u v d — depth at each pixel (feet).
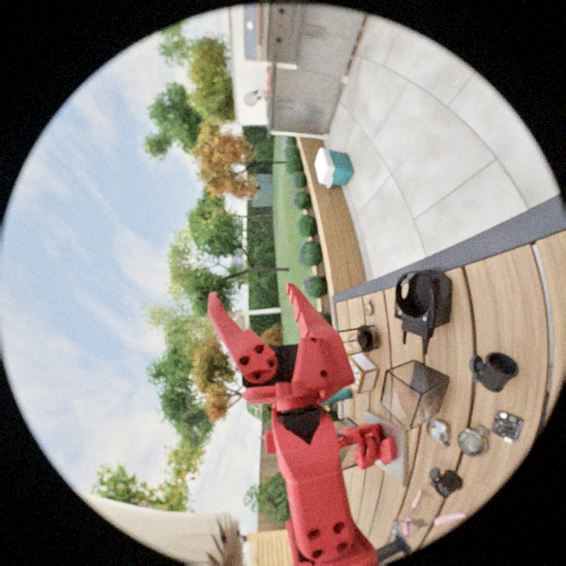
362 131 3.344
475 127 0.794
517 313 0.237
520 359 0.205
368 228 4.340
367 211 4.229
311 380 0.226
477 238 0.375
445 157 1.516
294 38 1.480
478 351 0.381
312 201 5.918
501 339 0.290
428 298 0.662
